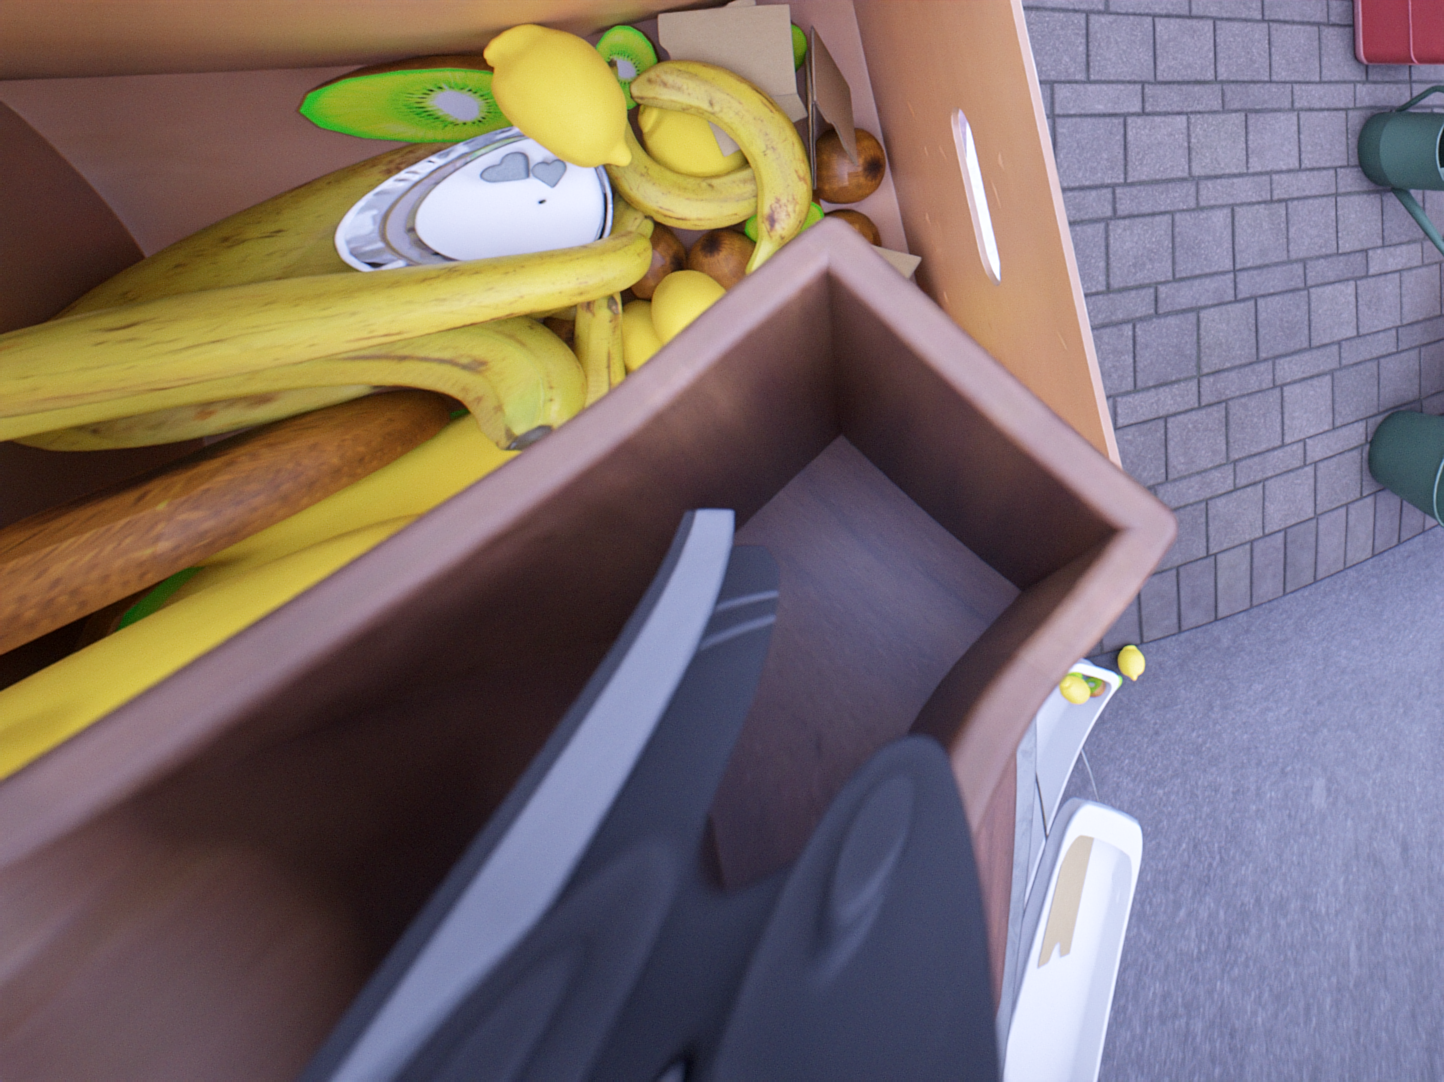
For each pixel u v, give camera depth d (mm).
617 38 453
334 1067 63
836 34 569
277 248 384
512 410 334
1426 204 2155
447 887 66
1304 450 1885
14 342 309
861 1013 57
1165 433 1681
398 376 349
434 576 82
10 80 396
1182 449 1695
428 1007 63
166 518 340
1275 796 1781
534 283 319
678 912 65
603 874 63
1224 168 1797
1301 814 1824
